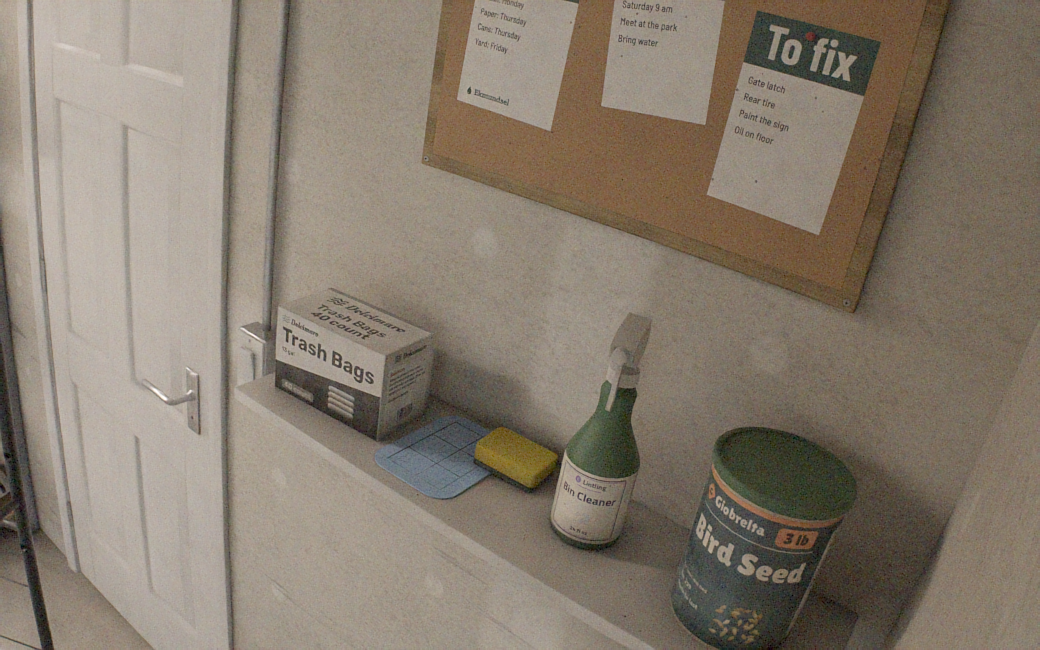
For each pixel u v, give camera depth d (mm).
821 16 721
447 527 910
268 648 1719
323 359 1054
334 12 1113
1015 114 654
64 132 1721
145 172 1534
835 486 738
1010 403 651
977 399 734
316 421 1063
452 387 1157
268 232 1297
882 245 756
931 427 768
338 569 1458
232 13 1230
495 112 975
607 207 916
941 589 579
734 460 756
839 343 807
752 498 708
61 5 1609
